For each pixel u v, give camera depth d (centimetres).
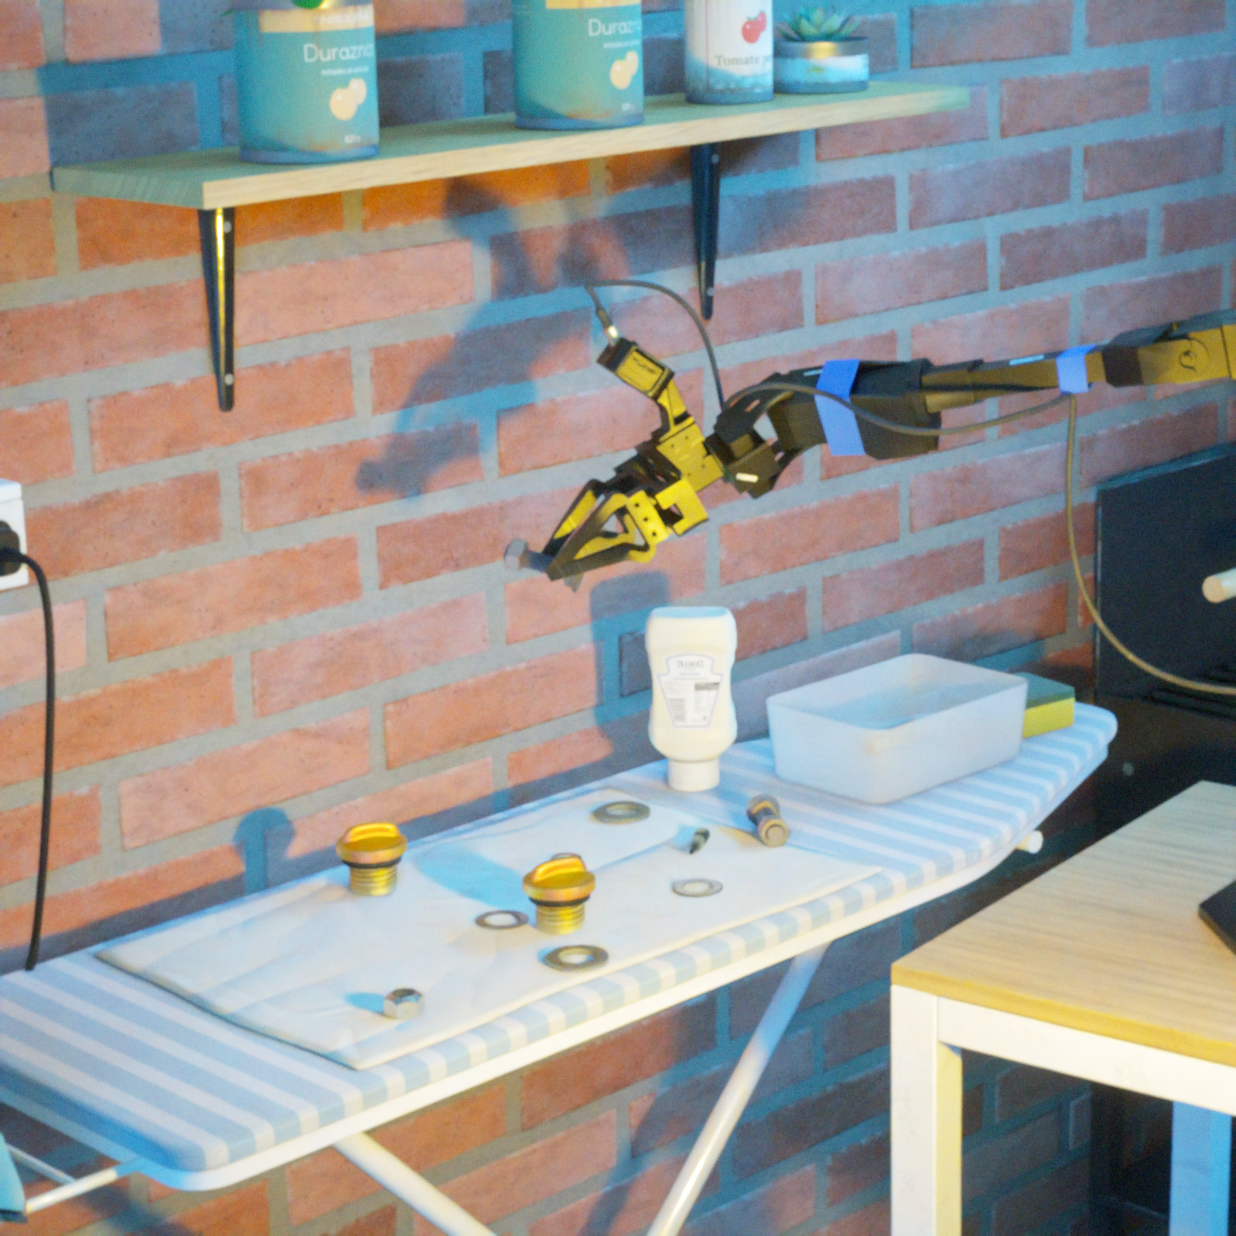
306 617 232.9
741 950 209.7
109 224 213.7
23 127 207.0
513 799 251.9
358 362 232.3
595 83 222.2
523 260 242.4
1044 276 291.2
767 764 248.0
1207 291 311.1
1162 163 301.7
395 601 239.1
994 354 287.5
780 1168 285.8
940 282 280.1
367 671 238.0
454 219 236.7
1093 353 203.8
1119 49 294.0
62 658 217.0
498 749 250.0
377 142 209.6
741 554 266.8
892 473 280.2
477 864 225.4
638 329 252.9
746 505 266.6
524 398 245.3
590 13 220.8
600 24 221.2
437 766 245.4
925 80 274.1
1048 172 289.0
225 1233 237.3
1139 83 297.0
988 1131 309.0
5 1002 201.6
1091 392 299.8
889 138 271.4
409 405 236.5
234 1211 237.6
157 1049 193.2
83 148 210.8
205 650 226.4
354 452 233.2
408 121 231.5
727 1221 281.0
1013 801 237.0
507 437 244.3
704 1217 278.7
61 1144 224.2
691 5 239.3
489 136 220.6
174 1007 200.0
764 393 212.9
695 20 239.3
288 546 230.4
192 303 220.0
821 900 216.5
